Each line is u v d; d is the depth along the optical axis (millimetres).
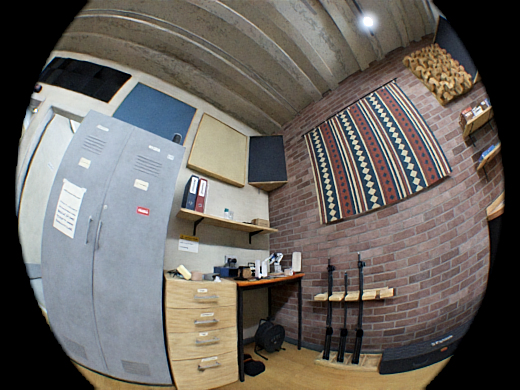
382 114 1119
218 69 1565
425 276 533
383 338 585
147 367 330
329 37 1140
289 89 1920
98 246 465
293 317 1379
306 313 1285
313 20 985
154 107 1321
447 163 507
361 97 1340
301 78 1683
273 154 2304
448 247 417
